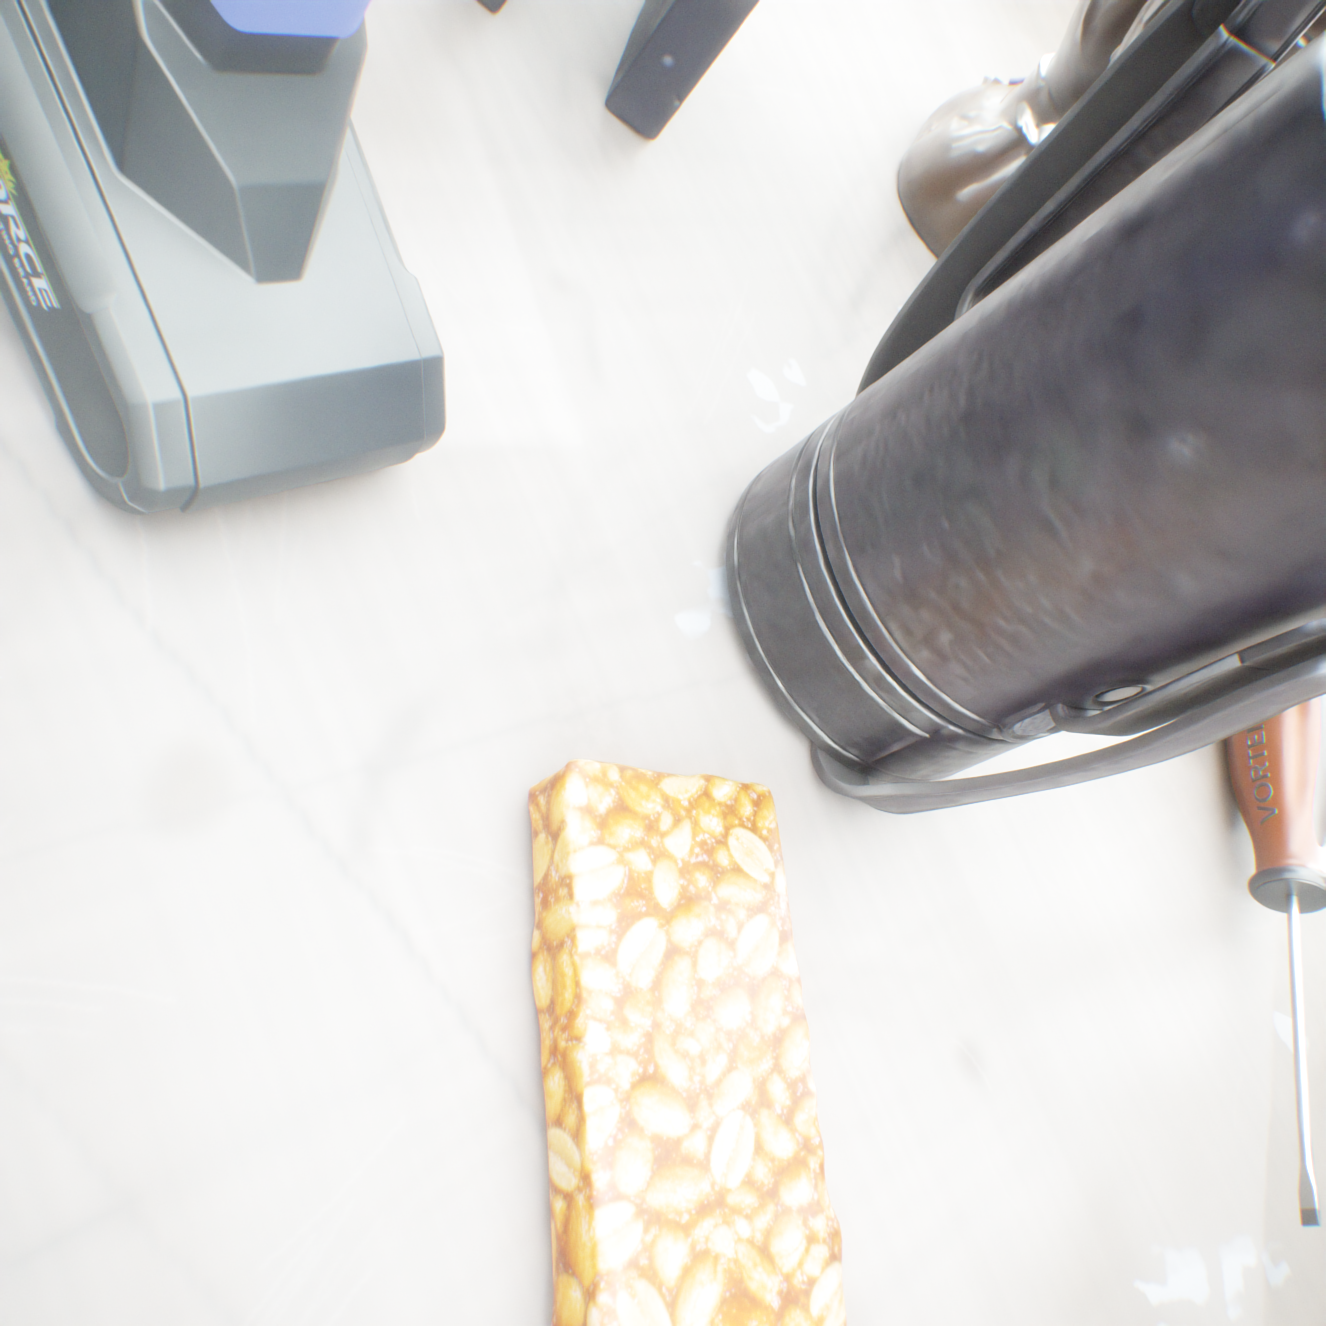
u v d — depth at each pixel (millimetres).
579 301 265
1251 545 190
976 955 266
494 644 223
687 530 260
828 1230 204
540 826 209
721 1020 206
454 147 260
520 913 208
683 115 307
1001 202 252
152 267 178
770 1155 203
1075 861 295
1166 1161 277
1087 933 289
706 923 211
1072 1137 264
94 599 187
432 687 213
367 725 204
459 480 231
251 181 178
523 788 217
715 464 272
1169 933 306
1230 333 178
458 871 204
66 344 182
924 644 227
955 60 394
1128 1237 263
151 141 173
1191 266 182
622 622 242
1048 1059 267
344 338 195
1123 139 230
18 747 175
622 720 234
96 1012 169
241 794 189
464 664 218
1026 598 212
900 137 361
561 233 269
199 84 170
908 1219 232
